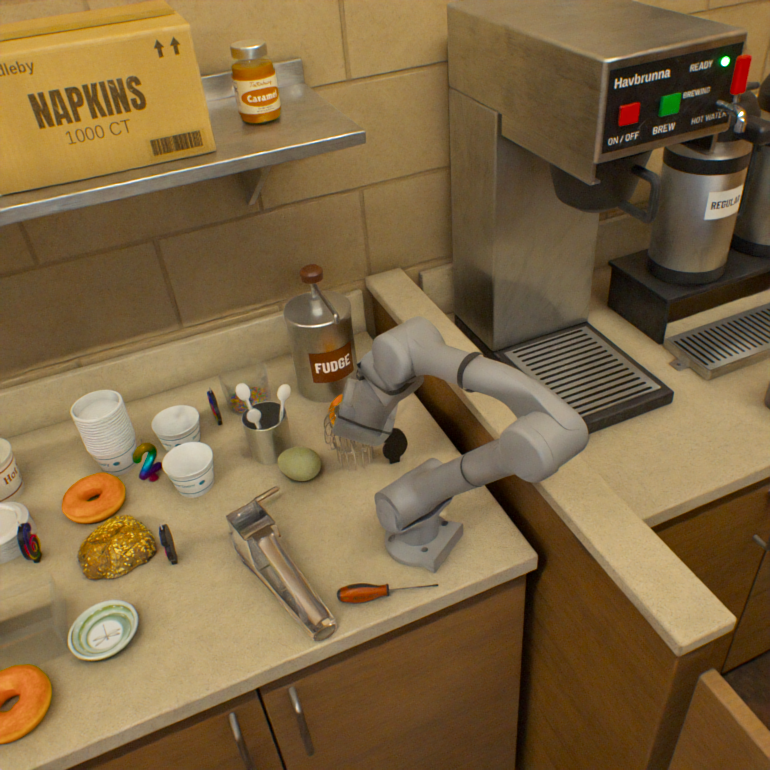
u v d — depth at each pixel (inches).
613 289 64.93
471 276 59.48
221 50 48.40
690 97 40.41
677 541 52.50
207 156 41.20
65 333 54.56
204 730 41.94
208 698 38.94
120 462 51.52
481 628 48.12
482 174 52.56
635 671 39.54
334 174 56.33
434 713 51.80
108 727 37.63
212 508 49.18
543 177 52.72
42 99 36.68
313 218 57.62
